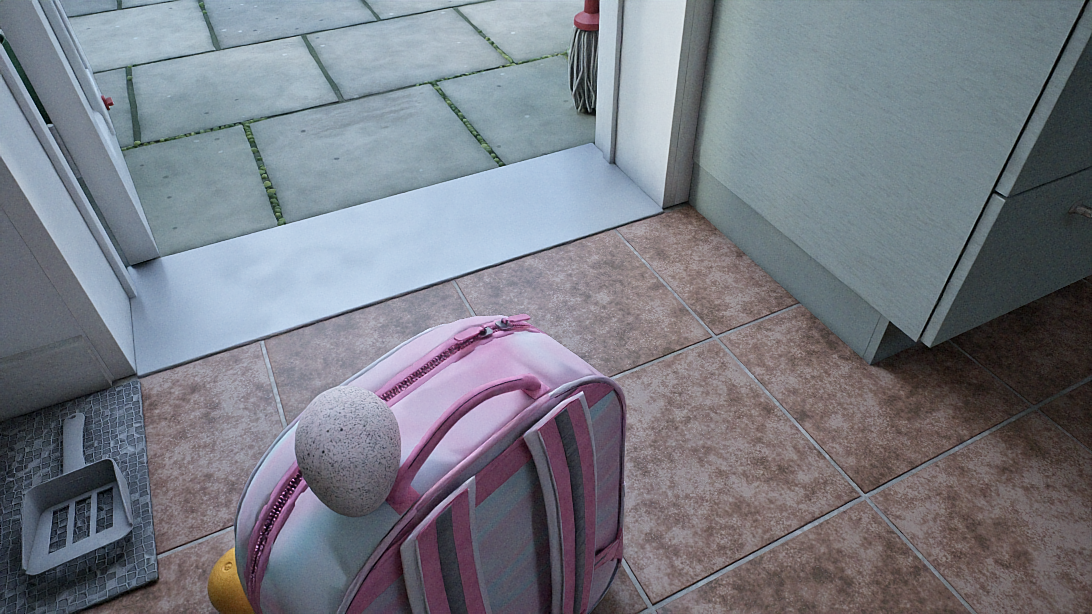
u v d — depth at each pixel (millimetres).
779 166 1115
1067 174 825
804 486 925
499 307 1180
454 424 421
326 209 1393
